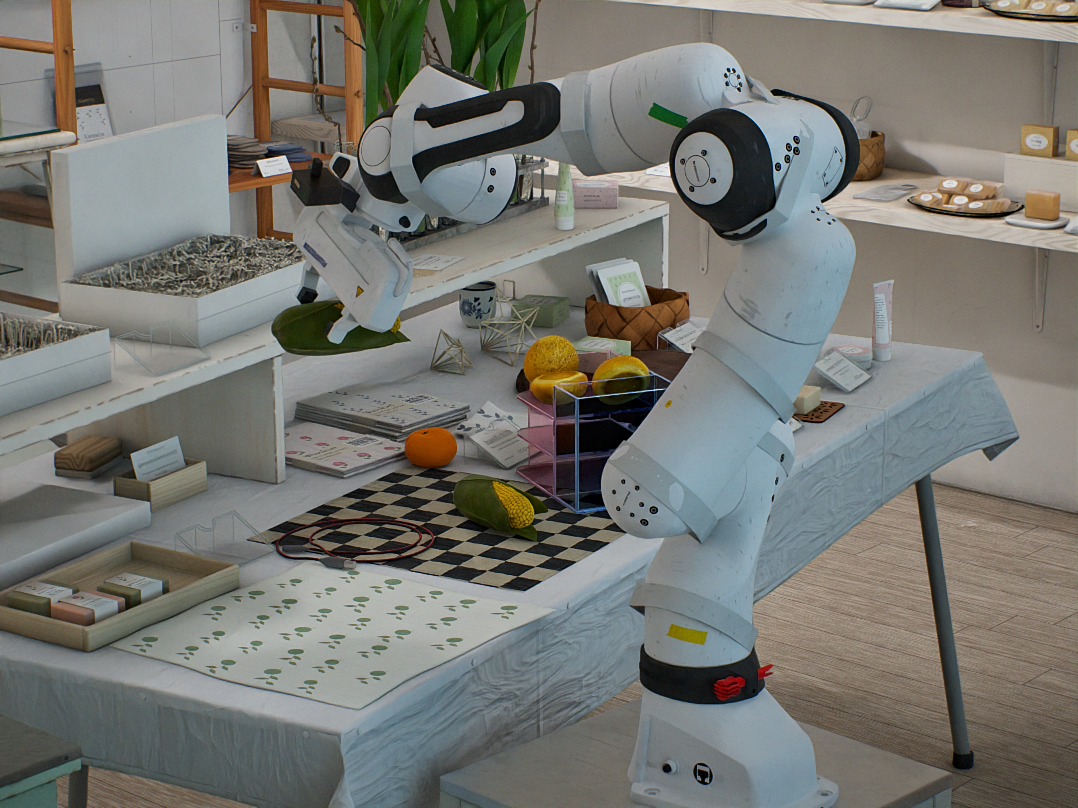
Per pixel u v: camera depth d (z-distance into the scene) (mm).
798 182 2413
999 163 5597
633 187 6291
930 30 5645
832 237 2426
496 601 2953
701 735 2581
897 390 3863
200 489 3371
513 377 3948
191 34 6149
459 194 2678
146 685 2706
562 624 2967
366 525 3234
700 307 6228
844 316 5952
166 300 3324
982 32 5076
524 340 4178
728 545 2599
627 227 4174
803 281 2424
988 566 5302
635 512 2492
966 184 5313
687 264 6228
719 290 6179
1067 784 4225
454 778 2672
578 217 4163
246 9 6377
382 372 3980
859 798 2618
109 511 3194
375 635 2847
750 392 2479
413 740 2709
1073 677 4692
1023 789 4207
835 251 2423
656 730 2611
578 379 3349
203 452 3454
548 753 2735
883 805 2601
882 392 3853
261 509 3302
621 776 2675
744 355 2466
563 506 3306
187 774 2701
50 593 2885
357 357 4074
